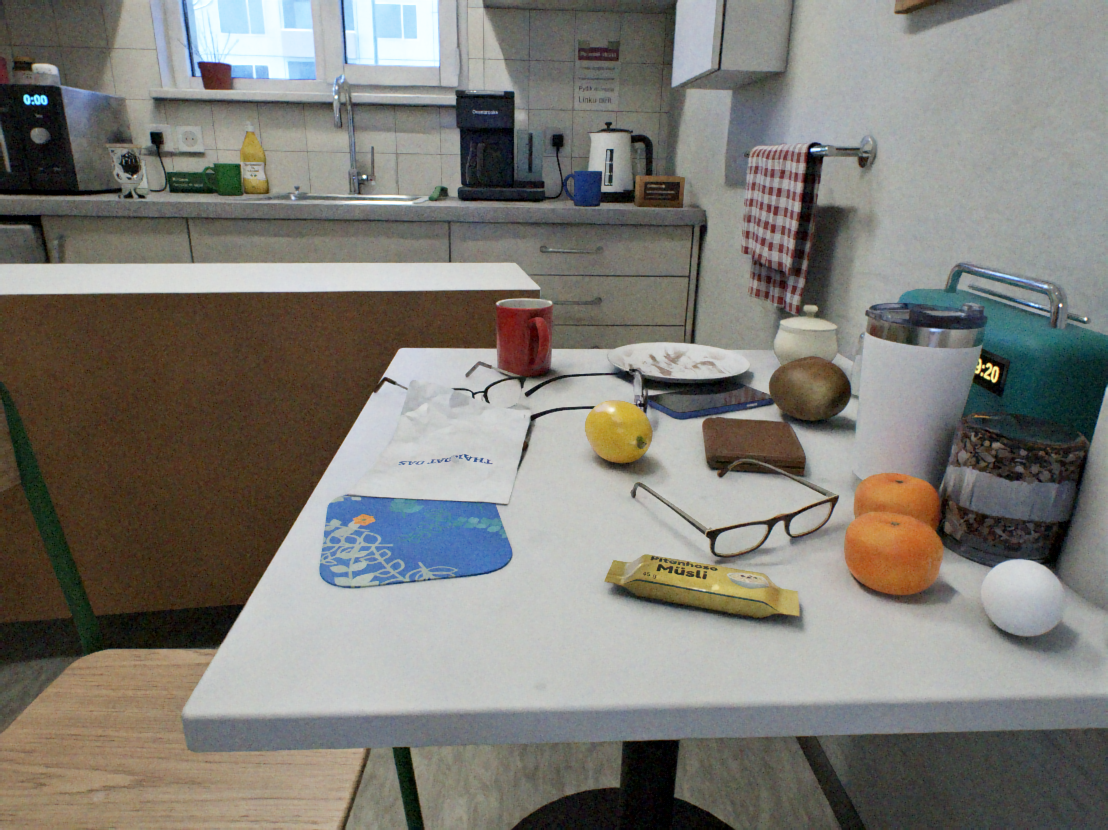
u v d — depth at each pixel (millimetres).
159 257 1957
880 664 420
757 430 744
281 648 424
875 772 1072
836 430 802
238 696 385
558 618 457
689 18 1572
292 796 666
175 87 2432
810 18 1303
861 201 1115
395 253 1989
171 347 1330
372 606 466
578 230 1996
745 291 1661
